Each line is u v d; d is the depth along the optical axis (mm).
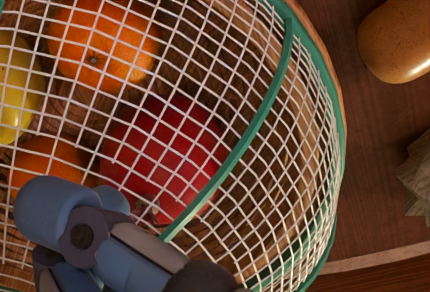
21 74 325
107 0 206
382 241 476
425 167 361
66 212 133
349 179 432
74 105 390
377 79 375
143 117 344
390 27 306
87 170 202
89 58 314
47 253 147
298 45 271
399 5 306
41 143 384
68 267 142
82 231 130
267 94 230
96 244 129
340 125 300
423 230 466
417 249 1636
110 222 130
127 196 346
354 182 434
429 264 593
